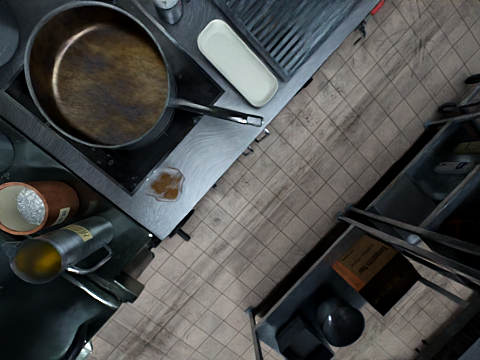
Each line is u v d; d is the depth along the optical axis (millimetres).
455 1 1278
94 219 354
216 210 1315
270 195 1339
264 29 354
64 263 263
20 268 261
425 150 1227
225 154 383
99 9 289
